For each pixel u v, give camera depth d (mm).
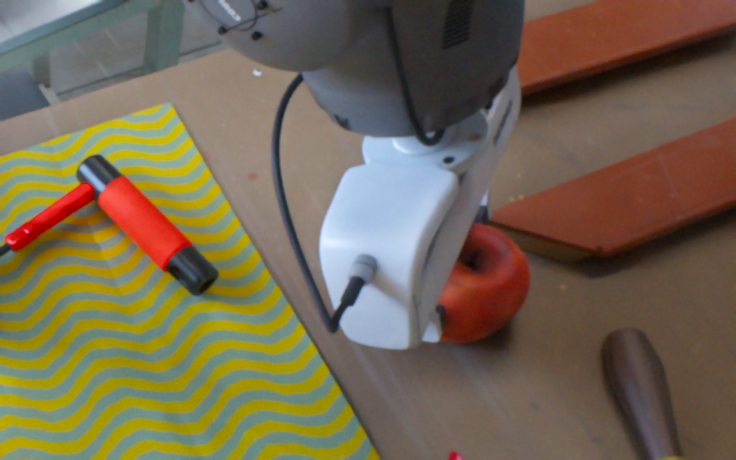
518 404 593
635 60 697
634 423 571
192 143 698
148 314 632
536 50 701
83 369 615
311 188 676
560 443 581
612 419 586
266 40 416
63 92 1899
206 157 693
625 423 585
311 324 626
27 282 648
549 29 709
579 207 636
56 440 593
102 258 655
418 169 503
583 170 673
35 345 625
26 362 620
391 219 488
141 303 636
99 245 660
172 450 586
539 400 594
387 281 487
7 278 651
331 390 601
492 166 571
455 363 608
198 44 1940
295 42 408
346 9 384
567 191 642
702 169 645
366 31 403
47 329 630
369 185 510
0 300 643
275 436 589
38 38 1013
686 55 717
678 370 600
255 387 604
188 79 729
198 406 600
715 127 661
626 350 582
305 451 583
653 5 715
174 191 679
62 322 632
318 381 605
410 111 429
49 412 602
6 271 653
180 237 630
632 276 632
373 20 399
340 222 501
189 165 689
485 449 581
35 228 650
